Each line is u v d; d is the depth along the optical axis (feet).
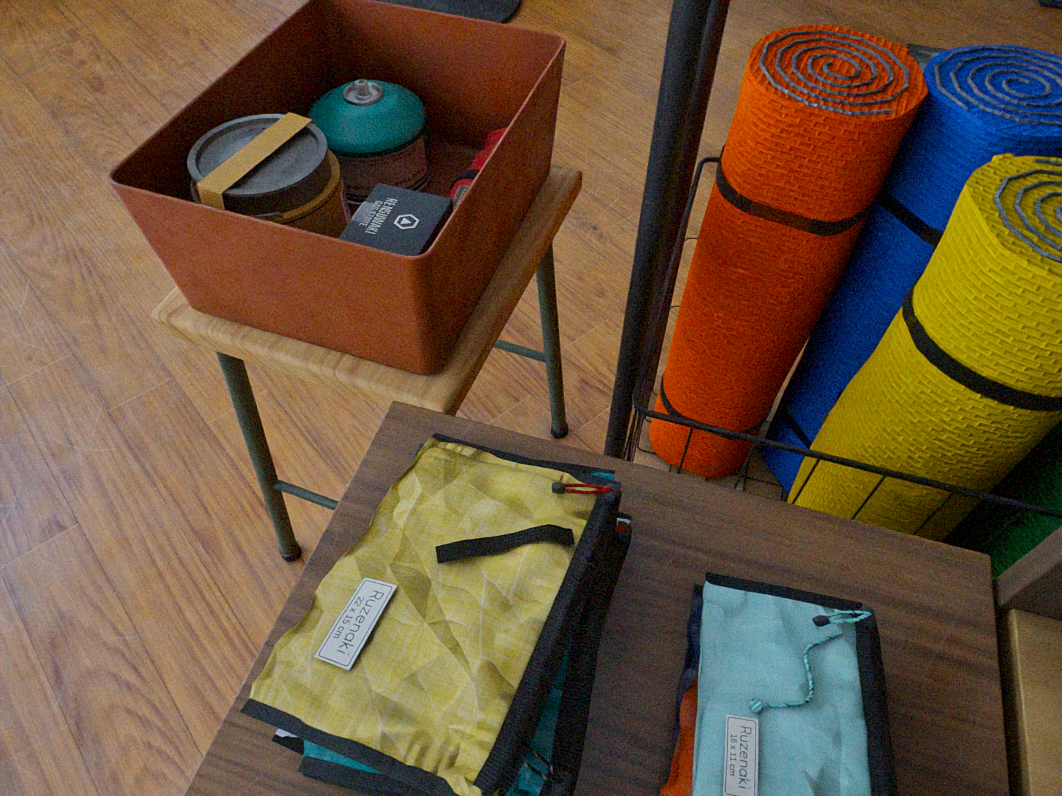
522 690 1.011
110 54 5.631
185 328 1.942
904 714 1.201
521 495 1.261
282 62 2.090
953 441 1.756
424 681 1.029
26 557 3.109
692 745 1.108
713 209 2.133
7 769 2.616
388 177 2.144
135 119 5.101
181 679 2.811
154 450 3.442
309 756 1.053
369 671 1.038
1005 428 1.671
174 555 3.121
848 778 1.044
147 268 4.192
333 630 1.081
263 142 1.769
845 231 1.982
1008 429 1.671
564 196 2.280
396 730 0.978
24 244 4.305
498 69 2.162
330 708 1.004
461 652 1.048
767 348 2.345
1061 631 1.288
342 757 1.044
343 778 1.029
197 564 3.097
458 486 1.287
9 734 2.686
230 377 2.210
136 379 3.700
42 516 3.227
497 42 2.104
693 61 1.288
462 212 1.596
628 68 5.581
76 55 5.617
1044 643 1.274
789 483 2.921
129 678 2.811
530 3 6.208
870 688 1.134
